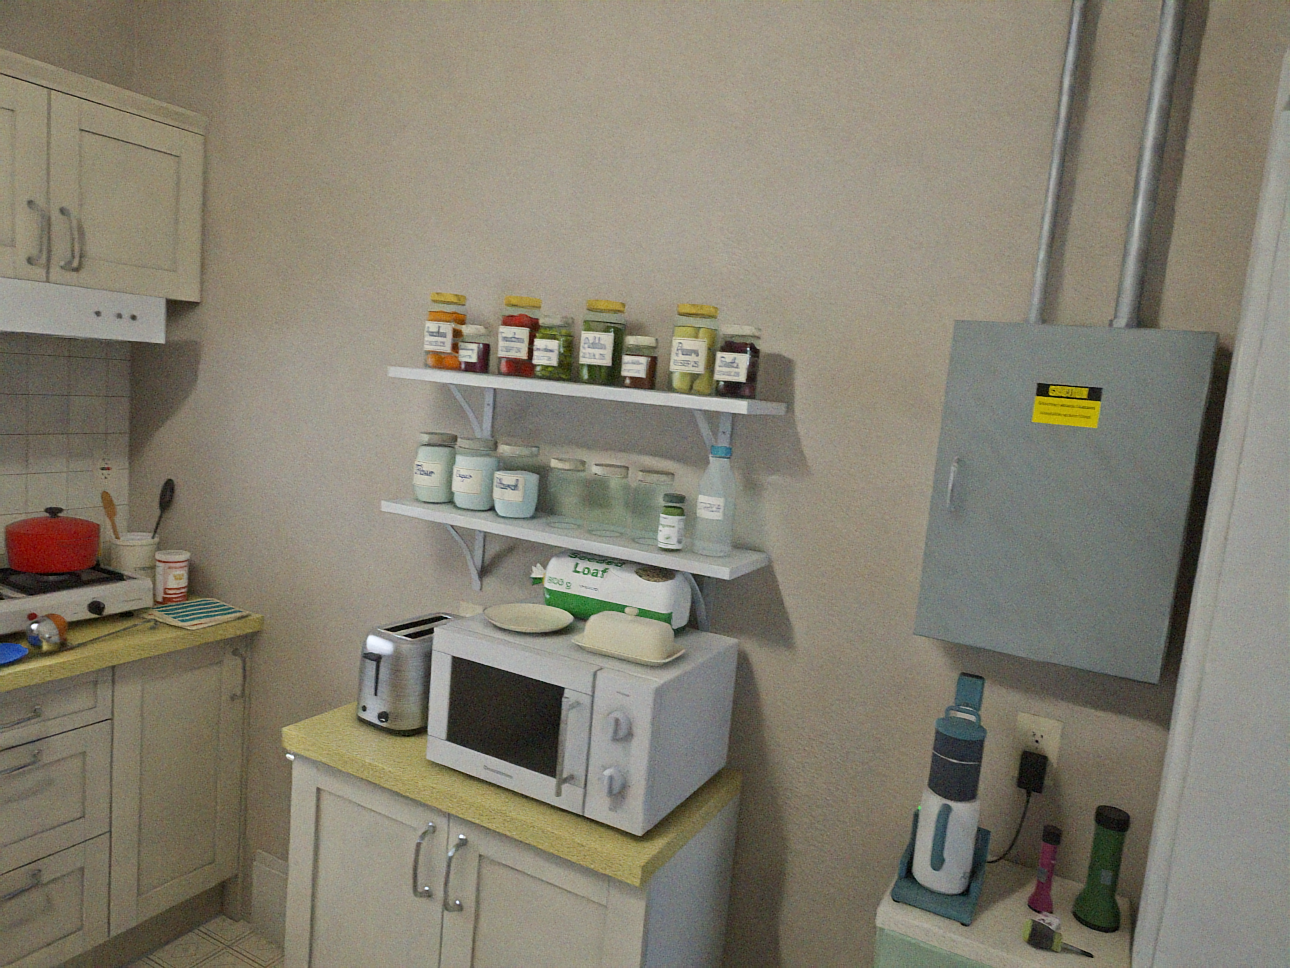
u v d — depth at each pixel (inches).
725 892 70.41
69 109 84.07
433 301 76.39
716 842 66.99
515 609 69.64
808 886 69.06
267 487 95.40
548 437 77.81
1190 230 54.44
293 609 94.72
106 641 84.52
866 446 64.69
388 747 69.03
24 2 90.84
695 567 63.05
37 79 81.27
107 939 87.86
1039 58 57.73
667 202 70.93
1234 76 52.89
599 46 72.91
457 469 75.29
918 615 58.88
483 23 78.21
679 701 60.26
